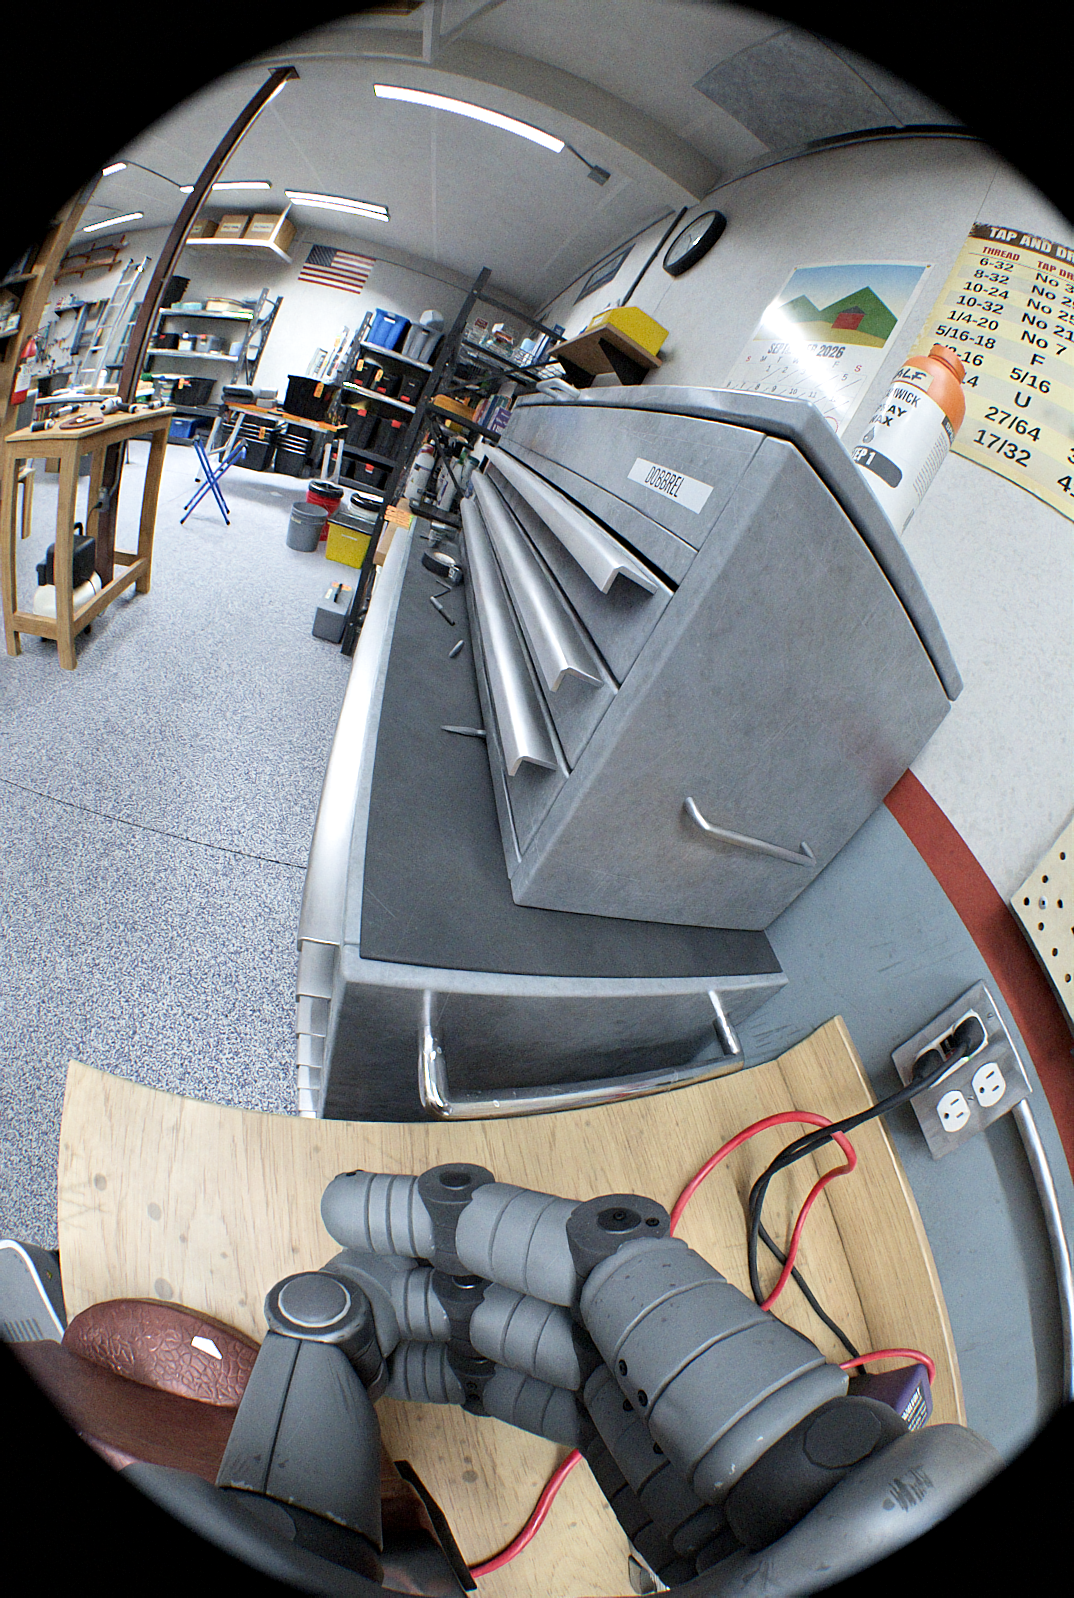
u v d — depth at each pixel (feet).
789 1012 1.493
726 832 0.938
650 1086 1.110
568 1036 1.167
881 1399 0.351
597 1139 0.941
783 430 0.511
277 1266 0.447
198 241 4.208
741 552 0.612
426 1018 0.904
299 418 8.963
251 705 5.065
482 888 1.040
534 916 1.067
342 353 10.820
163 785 3.611
